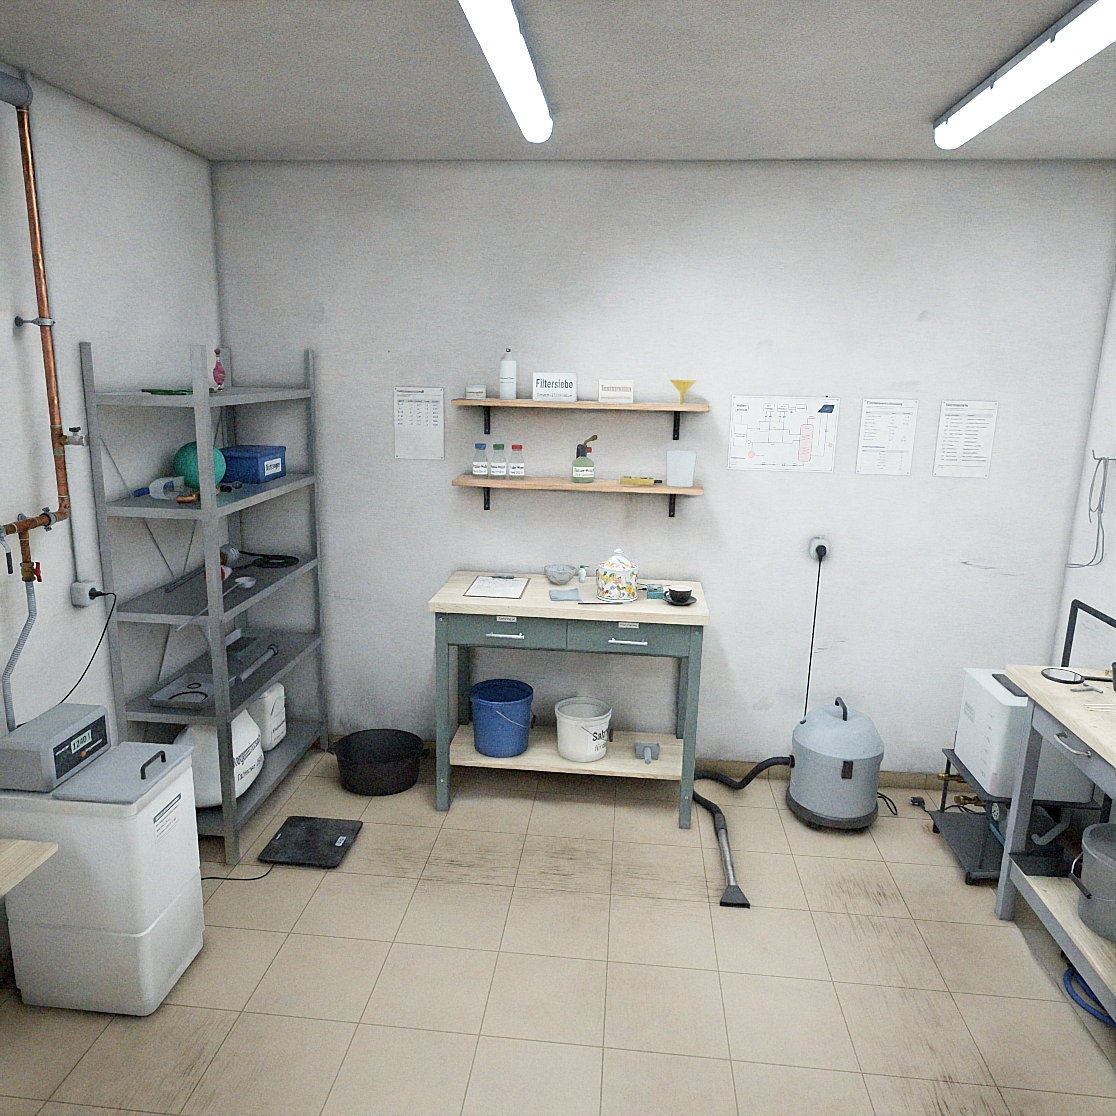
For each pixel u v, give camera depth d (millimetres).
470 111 2642
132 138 2874
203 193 3354
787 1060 2207
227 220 3439
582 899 2852
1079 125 2650
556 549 3600
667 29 1965
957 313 3234
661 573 3575
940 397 3306
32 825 2198
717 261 3281
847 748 3184
